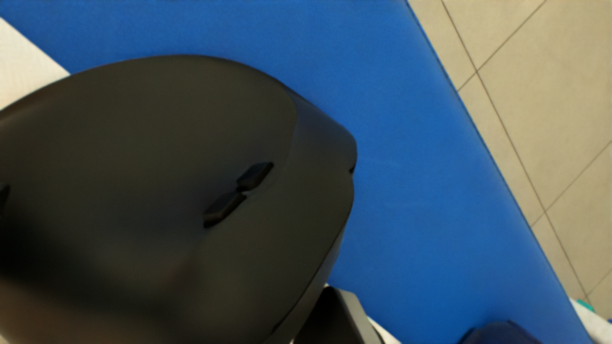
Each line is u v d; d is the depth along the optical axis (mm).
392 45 138
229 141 101
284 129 103
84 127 94
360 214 157
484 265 203
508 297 222
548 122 1191
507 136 1139
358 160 148
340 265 162
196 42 111
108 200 87
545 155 1239
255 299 69
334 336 95
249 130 103
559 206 1365
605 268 1654
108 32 102
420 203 169
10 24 93
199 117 102
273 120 106
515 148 1171
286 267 76
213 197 87
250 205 77
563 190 1342
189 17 108
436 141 161
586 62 1168
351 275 167
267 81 115
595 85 1221
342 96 136
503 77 1055
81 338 73
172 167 95
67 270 77
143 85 101
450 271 193
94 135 94
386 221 164
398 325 191
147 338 67
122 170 92
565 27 1084
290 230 79
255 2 114
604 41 1168
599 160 1367
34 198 84
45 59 96
